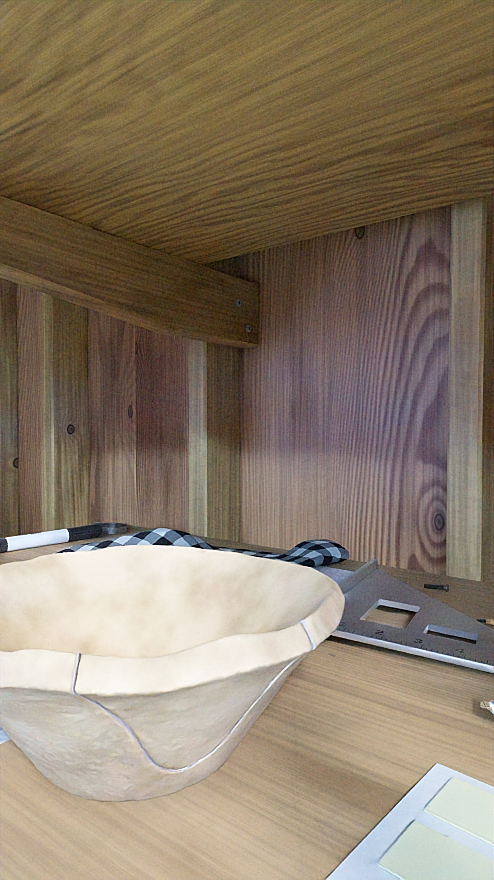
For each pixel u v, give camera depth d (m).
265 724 0.288
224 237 0.697
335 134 0.456
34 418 1.324
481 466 0.635
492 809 0.223
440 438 0.748
